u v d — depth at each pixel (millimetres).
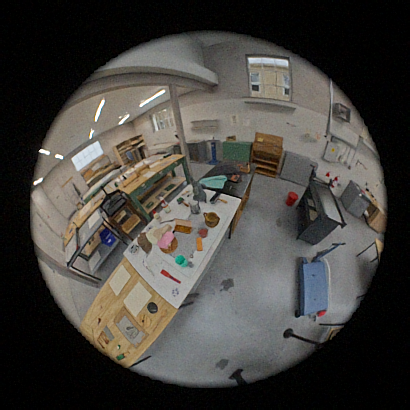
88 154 3158
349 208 1524
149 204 2410
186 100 2768
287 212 2055
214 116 2930
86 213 1405
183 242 877
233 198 1208
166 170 2239
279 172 3210
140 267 735
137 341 295
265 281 1243
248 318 915
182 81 1313
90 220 1295
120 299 544
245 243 1728
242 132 2943
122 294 581
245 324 859
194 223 1006
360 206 1148
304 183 2549
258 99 1755
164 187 2885
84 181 3399
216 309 1070
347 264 835
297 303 862
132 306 522
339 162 1551
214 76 1630
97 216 1344
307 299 751
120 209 1561
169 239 841
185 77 1283
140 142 5660
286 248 1526
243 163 1851
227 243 1771
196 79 1486
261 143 2551
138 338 320
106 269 1438
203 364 430
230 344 667
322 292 710
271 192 2562
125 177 2006
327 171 2031
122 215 2282
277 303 968
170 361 427
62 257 1244
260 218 2046
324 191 1207
